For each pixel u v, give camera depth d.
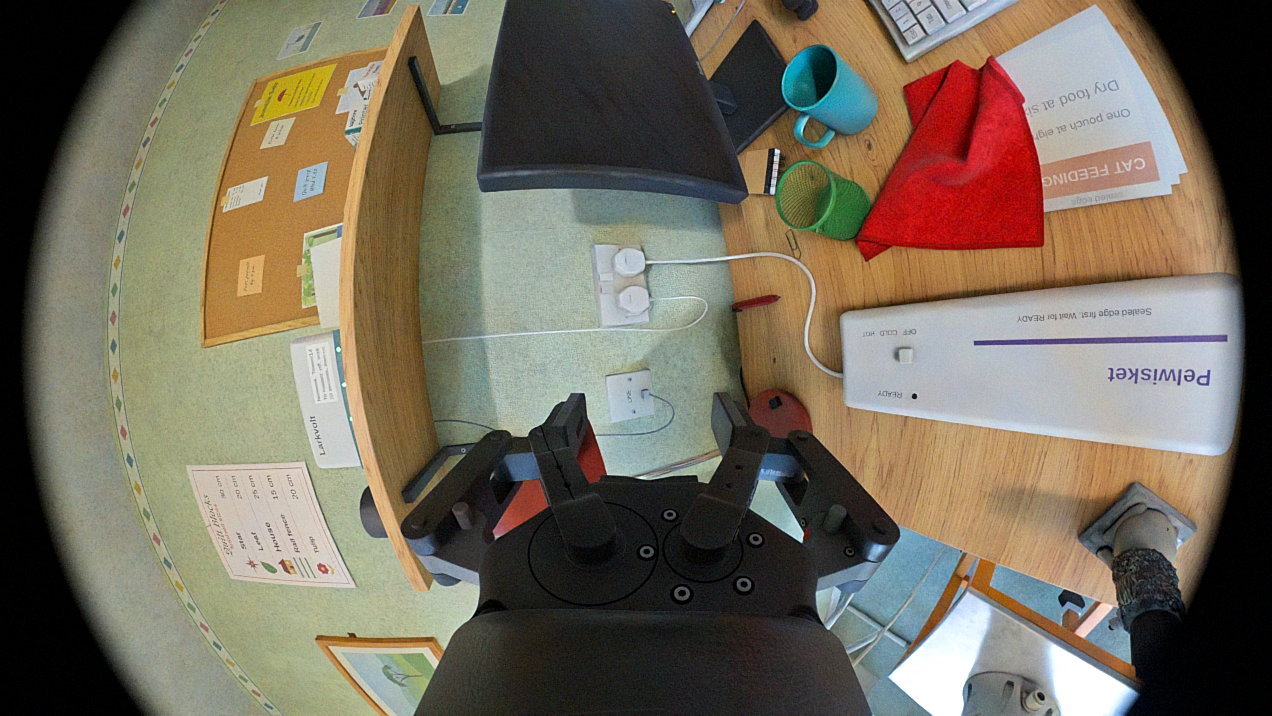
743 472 0.073
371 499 0.226
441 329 0.407
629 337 0.518
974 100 0.093
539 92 0.230
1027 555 0.084
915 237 0.200
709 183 0.293
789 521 0.685
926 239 0.190
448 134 0.393
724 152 0.307
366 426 0.202
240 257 0.233
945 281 0.181
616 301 0.468
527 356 0.458
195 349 0.191
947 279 0.178
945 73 0.106
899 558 0.641
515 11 0.220
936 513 0.185
